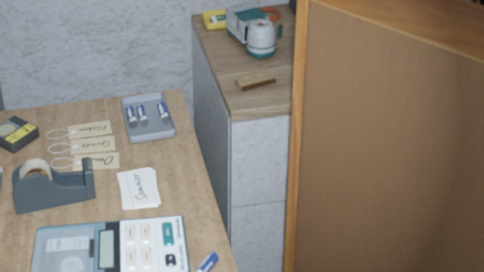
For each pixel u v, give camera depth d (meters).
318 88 0.939
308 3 0.905
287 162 1.364
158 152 1.088
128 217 0.958
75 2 1.660
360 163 0.916
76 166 1.072
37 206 0.984
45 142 1.141
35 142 1.143
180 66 1.766
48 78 1.744
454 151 0.787
